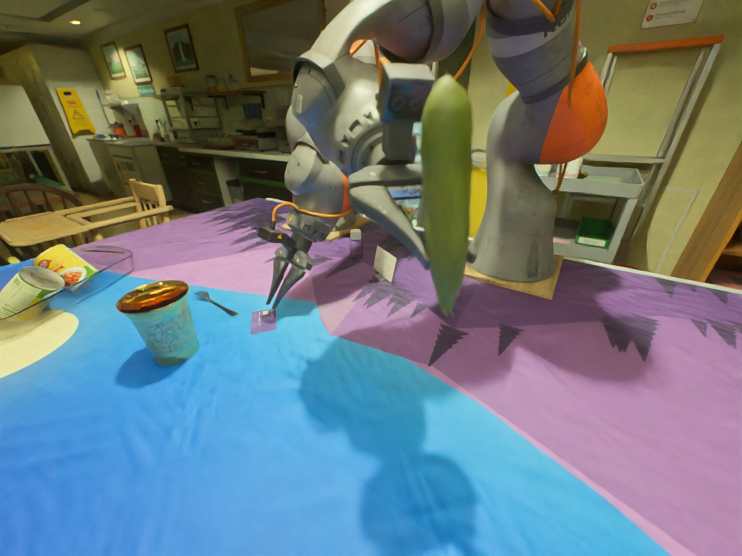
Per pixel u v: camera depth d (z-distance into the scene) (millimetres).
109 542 335
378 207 268
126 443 436
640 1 1520
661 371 534
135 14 3607
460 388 510
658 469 391
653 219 1833
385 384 520
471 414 466
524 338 616
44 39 4516
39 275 679
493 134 732
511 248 771
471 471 393
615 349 583
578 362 556
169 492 378
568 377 526
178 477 394
